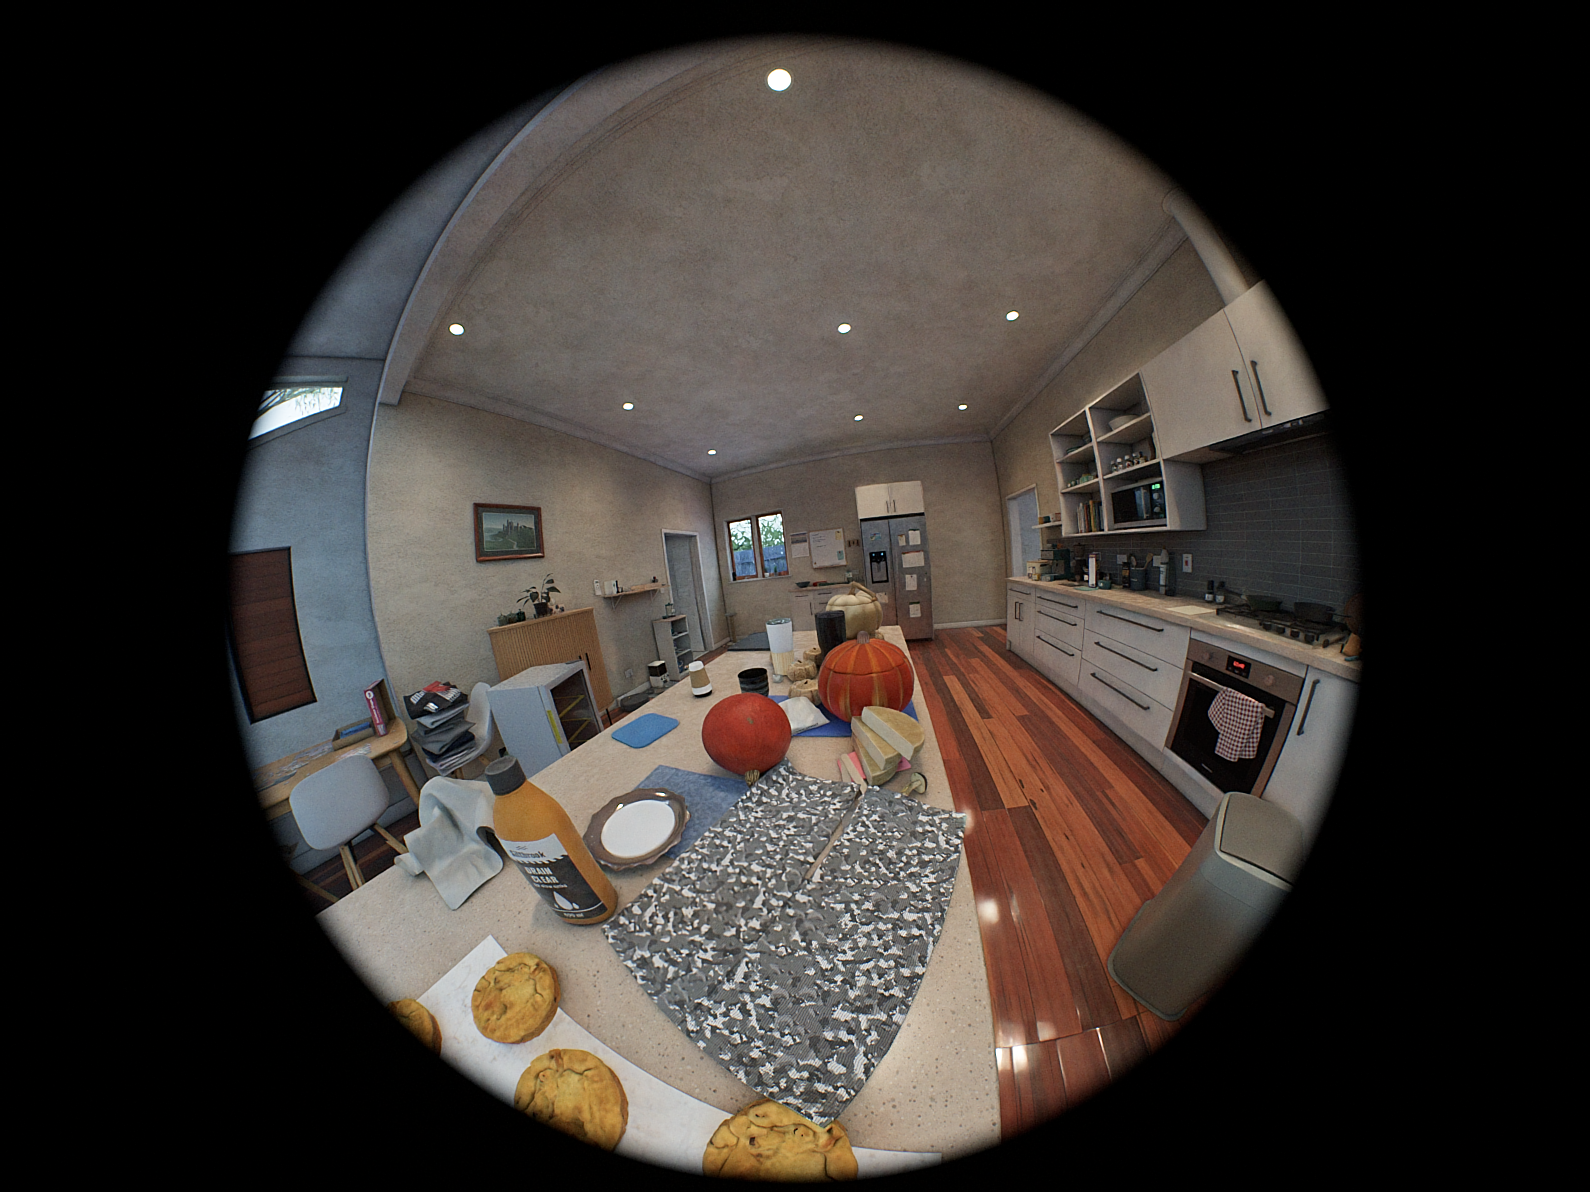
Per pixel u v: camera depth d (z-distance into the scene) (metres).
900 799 0.375
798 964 0.172
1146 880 0.422
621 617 3.099
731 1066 0.074
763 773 0.502
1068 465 1.881
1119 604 1.221
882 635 1.159
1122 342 0.955
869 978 0.149
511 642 1.551
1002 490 3.810
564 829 0.203
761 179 0.561
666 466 3.934
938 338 1.773
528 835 0.172
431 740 0.860
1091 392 1.485
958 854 0.268
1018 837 0.902
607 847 0.305
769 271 1.149
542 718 1.204
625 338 1.456
